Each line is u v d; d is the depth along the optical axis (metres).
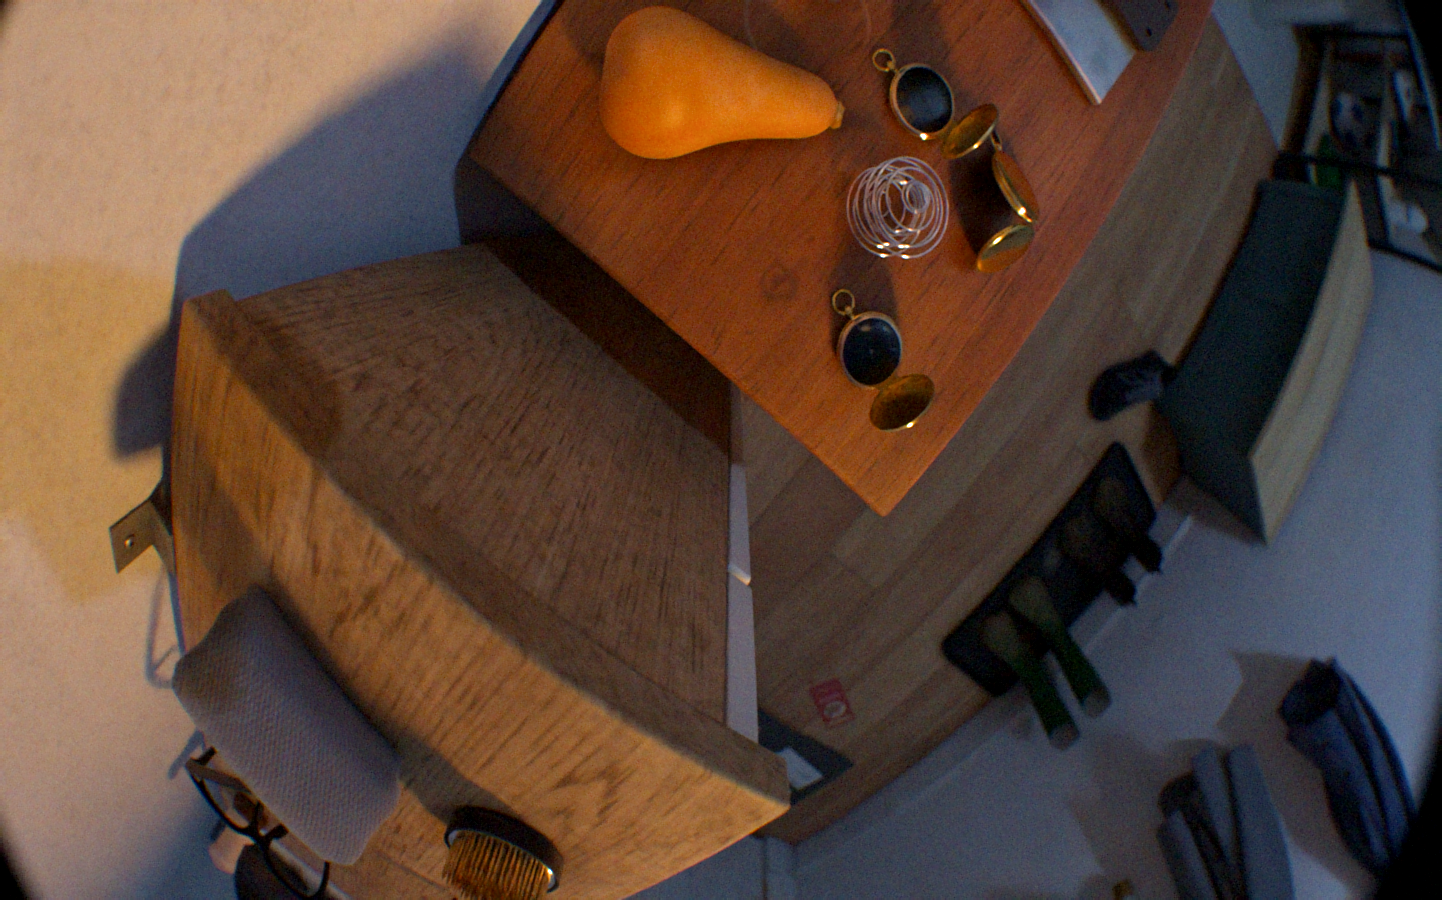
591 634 0.165
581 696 0.135
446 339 0.228
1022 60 0.217
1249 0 0.565
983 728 1.392
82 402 0.076
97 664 0.099
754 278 0.271
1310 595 0.533
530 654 0.132
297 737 0.110
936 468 1.177
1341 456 0.537
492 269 0.328
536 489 0.201
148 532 0.135
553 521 0.195
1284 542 0.679
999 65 0.220
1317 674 0.403
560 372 0.292
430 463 0.166
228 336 0.113
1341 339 0.512
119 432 0.102
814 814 1.654
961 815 1.252
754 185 0.255
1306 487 0.650
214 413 0.115
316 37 0.116
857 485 0.306
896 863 1.323
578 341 0.345
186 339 0.107
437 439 0.177
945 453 1.164
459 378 0.215
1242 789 0.444
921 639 1.348
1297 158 0.649
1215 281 0.940
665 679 0.173
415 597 0.128
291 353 0.143
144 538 0.132
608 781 0.148
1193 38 0.181
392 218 0.251
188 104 0.078
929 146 0.241
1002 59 0.218
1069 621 1.300
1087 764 0.981
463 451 0.184
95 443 0.088
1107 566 1.115
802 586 1.300
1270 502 0.674
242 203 0.130
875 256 0.263
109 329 0.083
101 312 0.076
